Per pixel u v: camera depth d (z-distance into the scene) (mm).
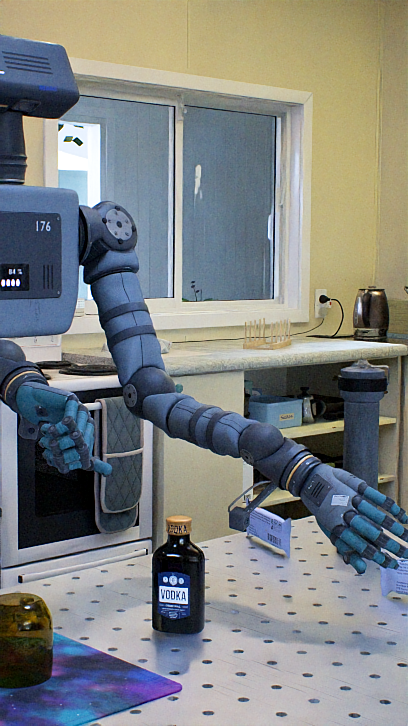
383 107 5486
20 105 1666
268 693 1229
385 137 5488
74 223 1763
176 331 4749
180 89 4662
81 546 3710
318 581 1648
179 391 3876
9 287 1670
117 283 1803
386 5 5438
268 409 4388
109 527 3738
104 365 3935
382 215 5529
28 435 1616
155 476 3916
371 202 5523
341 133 5341
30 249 1691
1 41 1648
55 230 1724
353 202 5435
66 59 1725
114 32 4420
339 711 1182
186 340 4786
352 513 1478
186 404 1700
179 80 4632
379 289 5094
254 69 4934
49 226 1713
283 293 5264
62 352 4243
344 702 1206
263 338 4710
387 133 5478
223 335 4930
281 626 1449
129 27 4466
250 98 4929
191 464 3977
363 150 5455
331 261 5362
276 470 1552
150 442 3873
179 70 4653
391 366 4763
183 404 1704
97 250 1819
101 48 4384
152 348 1791
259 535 1849
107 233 1808
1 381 1519
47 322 1726
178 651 1364
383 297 5098
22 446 3528
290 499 4360
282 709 1186
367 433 1766
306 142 5159
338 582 1651
